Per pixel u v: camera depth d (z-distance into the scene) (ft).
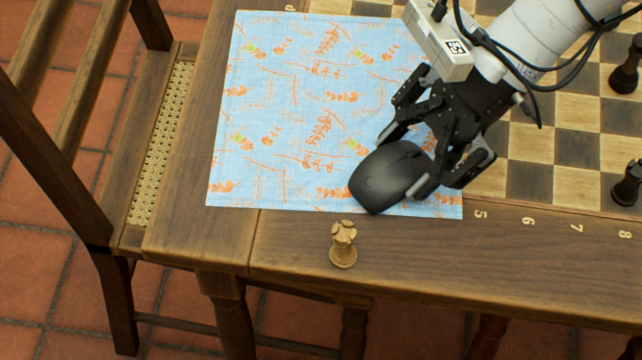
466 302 3.014
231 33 3.581
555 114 3.371
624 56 3.516
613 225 3.123
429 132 3.326
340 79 3.456
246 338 4.083
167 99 4.638
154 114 4.501
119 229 4.160
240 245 3.085
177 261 3.112
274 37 3.564
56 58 6.647
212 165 3.251
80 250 5.815
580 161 3.262
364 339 4.517
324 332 5.518
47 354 5.447
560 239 3.095
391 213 3.145
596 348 5.461
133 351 5.339
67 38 6.747
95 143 6.251
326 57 3.512
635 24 3.602
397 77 3.460
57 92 6.483
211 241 3.093
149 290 5.667
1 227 5.905
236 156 3.271
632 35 3.572
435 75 3.114
